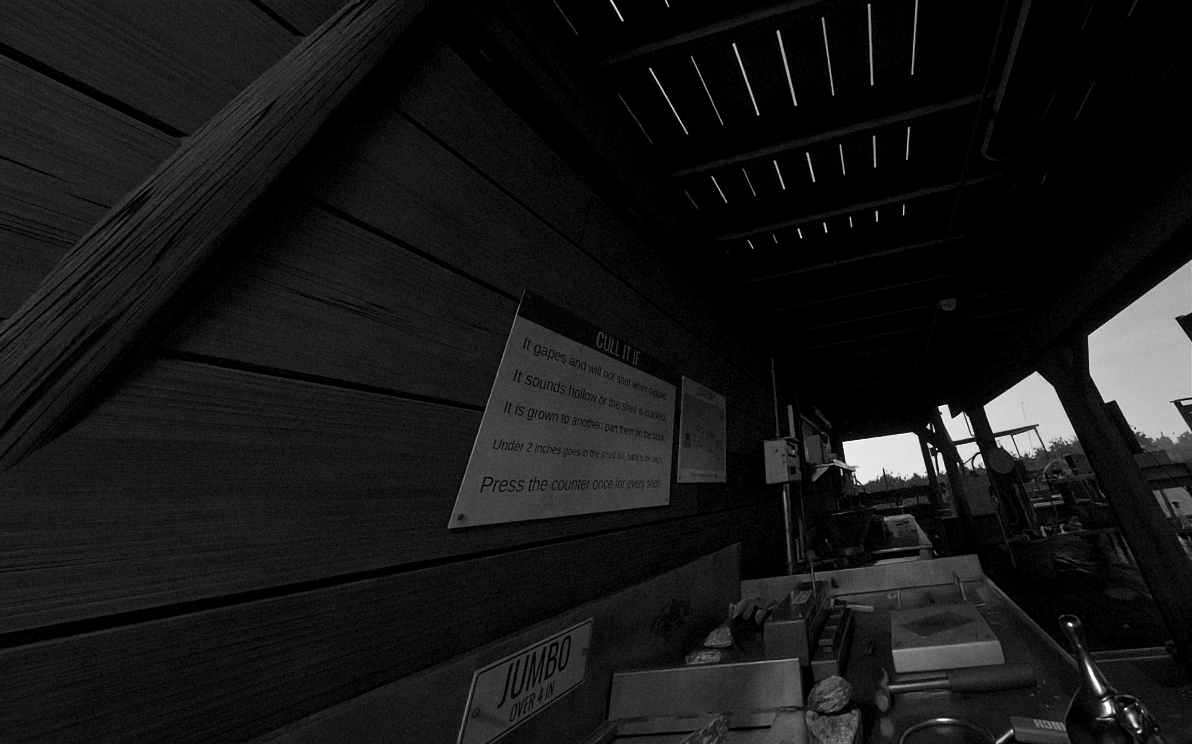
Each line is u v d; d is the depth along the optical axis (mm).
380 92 496
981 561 5322
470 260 569
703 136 1373
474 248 580
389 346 449
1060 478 4841
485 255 595
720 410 1388
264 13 402
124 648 264
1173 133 1431
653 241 1716
